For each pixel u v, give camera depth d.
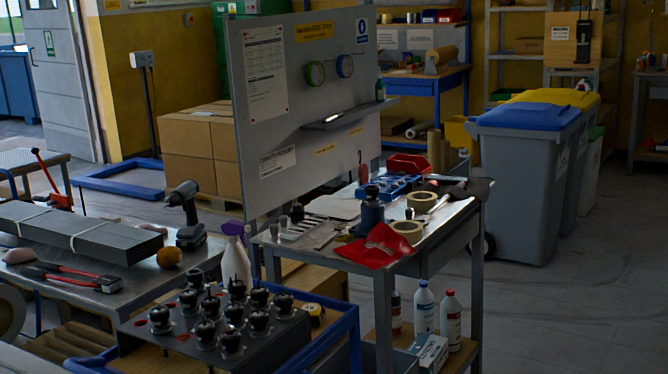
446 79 6.059
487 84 5.897
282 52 2.121
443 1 5.975
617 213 4.559
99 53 6.330
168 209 5.216
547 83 5.091
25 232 2.409
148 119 6.622
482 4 6.114
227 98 7.393
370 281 3.752
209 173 4.991
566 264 3.818
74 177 6.049
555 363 2.862
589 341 3.016
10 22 16.924
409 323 2.880
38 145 7.820
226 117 4.945
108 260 2.159
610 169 5.559
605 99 5.754
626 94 5.646
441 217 2.184
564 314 3.265
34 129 8.815
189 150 5.041
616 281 3.574
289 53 2.155
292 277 2.977
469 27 6.200
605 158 5.538
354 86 2.533
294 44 2.172
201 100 7.471
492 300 3.449
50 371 1.301
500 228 3.830
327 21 2.320
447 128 5.860
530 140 3.536
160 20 6.818
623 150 5.788
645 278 3.589
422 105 6.771
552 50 4.975
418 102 6.787
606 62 5.372
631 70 5.568
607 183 5.204
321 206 2.332
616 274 3.656
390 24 6.294
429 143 3.848
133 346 1.662
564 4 5.675
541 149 3.520
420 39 6.522
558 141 3.429
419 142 6.051
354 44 2.495
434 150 3.845
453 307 2.577
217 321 1.603
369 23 2.571
